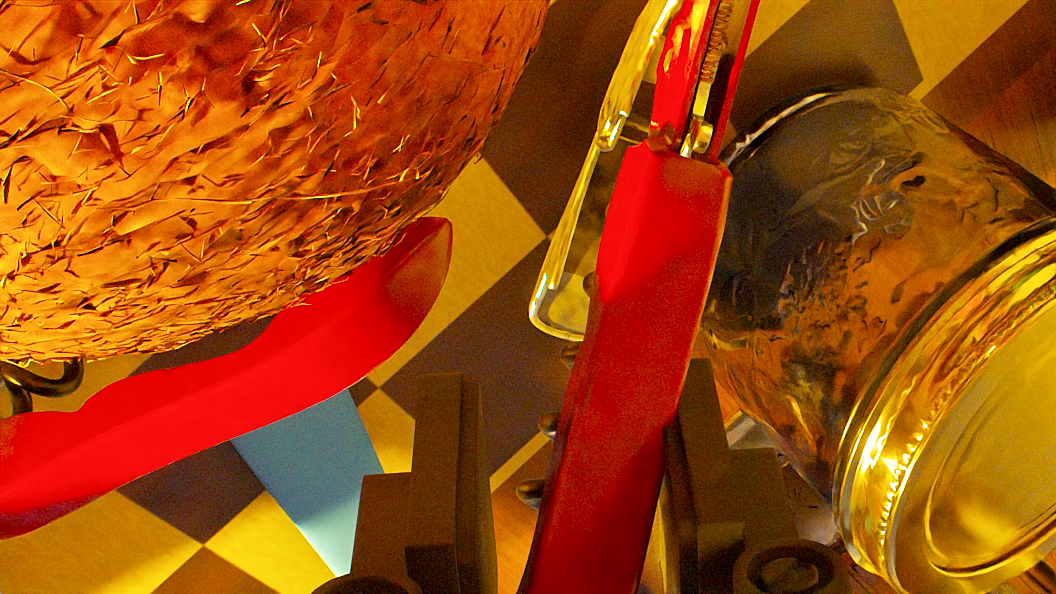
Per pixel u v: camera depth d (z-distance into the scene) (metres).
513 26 0.150
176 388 0.233
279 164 0.133
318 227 0.143
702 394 0.203
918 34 0.368
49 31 0.115
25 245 0.127
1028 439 0.330
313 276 0.157
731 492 0.184
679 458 0.192
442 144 0.148
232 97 0.125
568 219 0.224
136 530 0.308
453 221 0.312
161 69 0.120
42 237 0.127
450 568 0.176
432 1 0.134
